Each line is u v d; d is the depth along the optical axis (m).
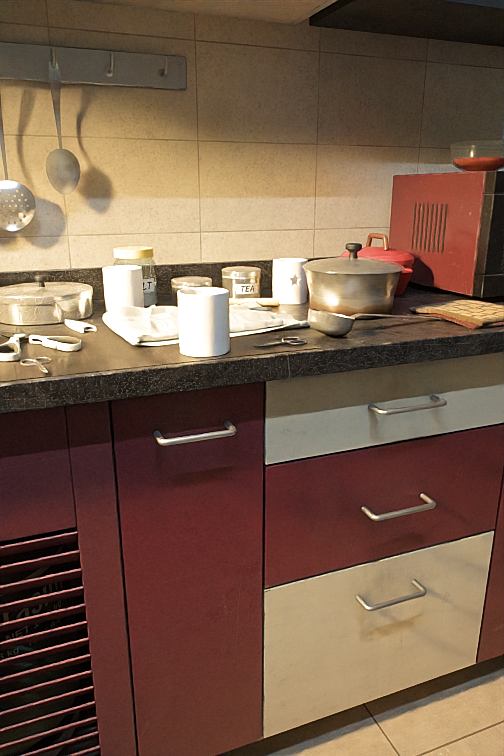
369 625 1.146
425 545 1.140
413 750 1.195
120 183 1.278
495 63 1.533
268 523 0.986
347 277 1.057
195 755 1.075
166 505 0.905
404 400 1.019
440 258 1.345
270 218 1.427
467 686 1.349
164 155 1.295
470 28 1.353
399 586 1.146
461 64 1.498
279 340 0.942
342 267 1.065
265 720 1.116
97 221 1.283
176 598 0.961
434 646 1.237
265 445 0.942
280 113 1.363
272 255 1.456
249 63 1.306
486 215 1.200
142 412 0.847
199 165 1.329
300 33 1.328
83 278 1.287
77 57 1.167
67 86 1.189
